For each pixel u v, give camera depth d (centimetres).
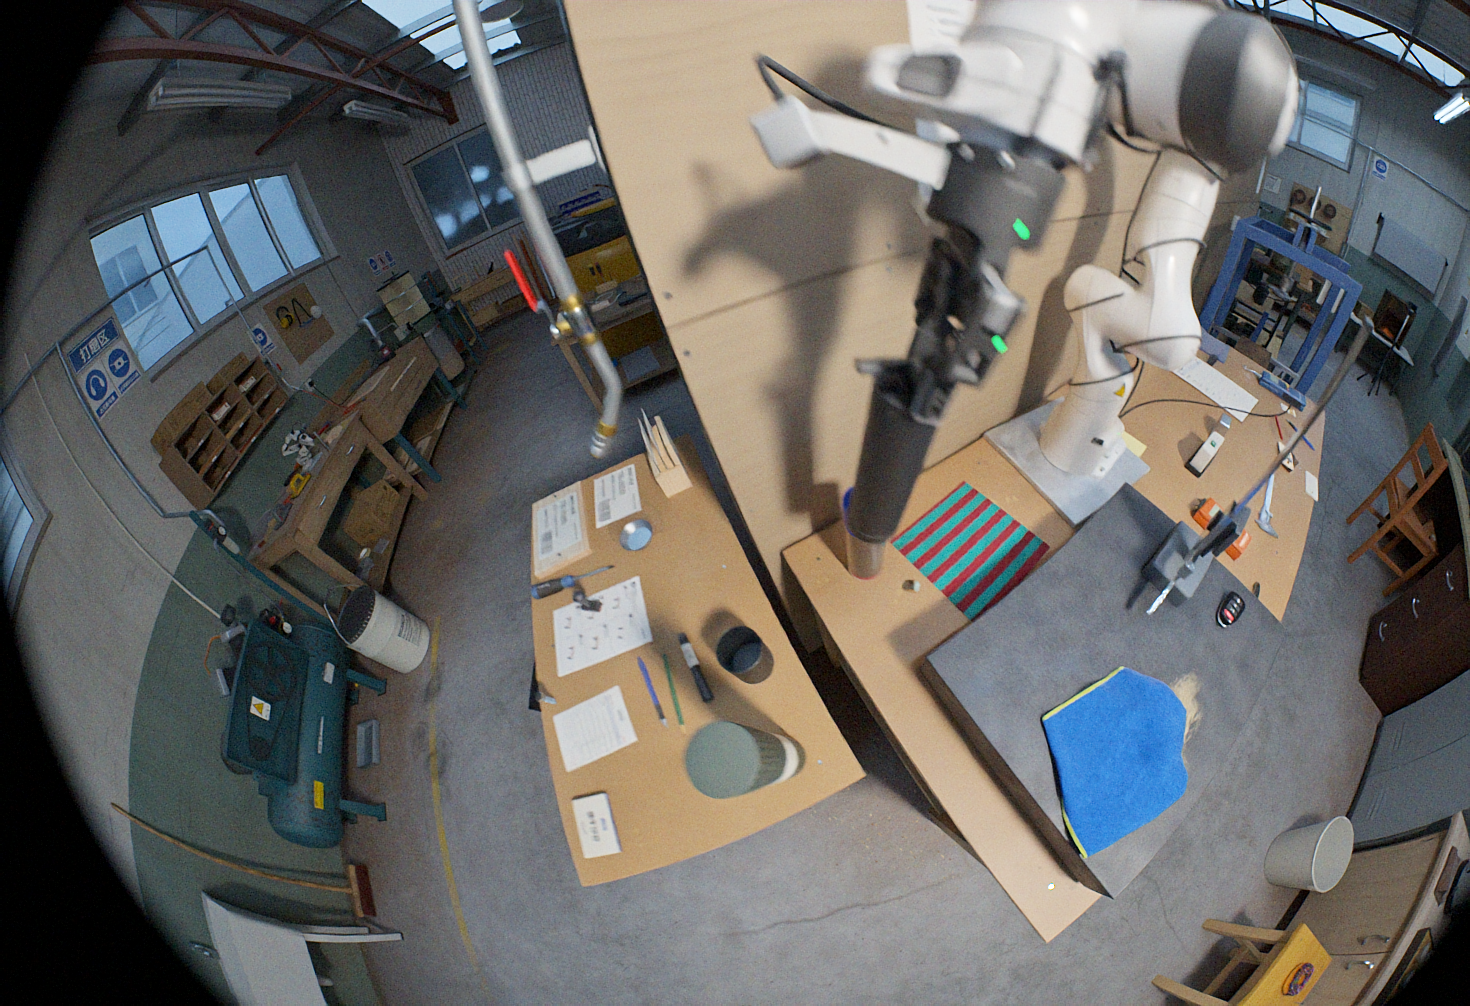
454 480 223.4
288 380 131.5
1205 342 96.0
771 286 38.1
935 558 62.2
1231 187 92.8
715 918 62.6
